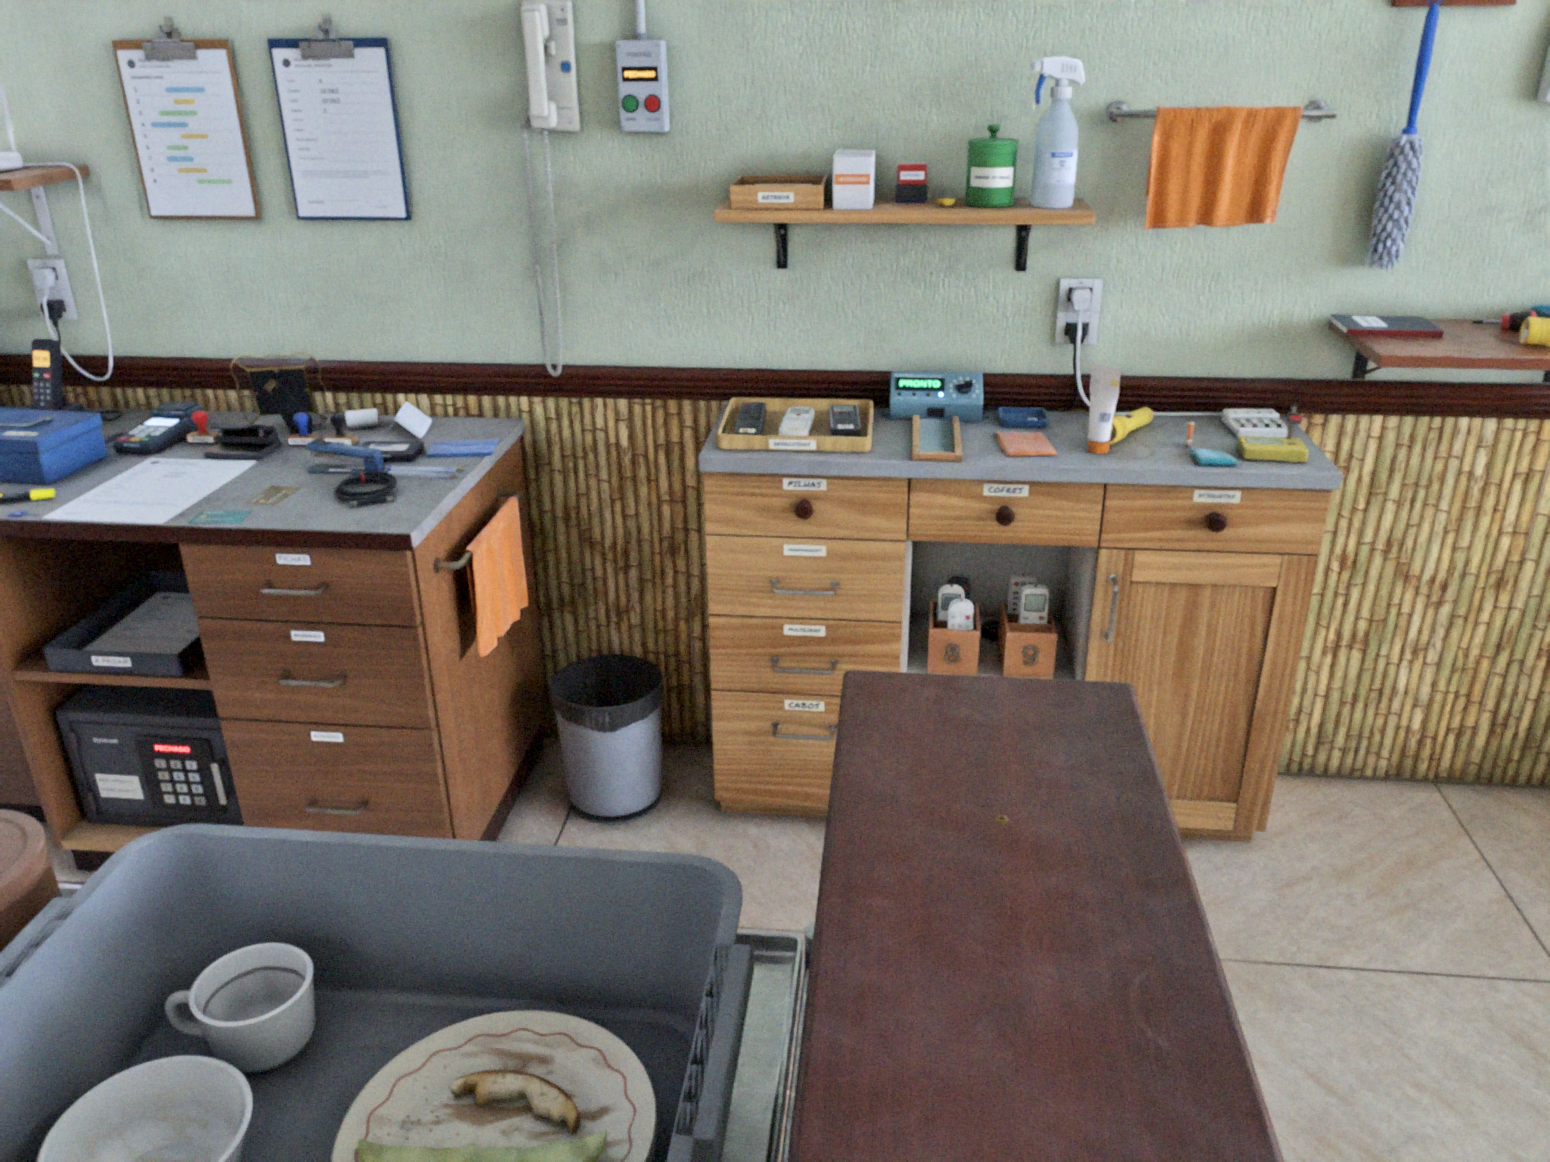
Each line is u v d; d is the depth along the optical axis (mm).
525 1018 854
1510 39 2006
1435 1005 2010
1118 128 2127
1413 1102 1832
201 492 2079
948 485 2099
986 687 875
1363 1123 1799
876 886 676
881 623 2224
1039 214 2040
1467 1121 1800
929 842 712
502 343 2414
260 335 2463
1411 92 2021
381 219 2324
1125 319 2262
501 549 2240
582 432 2470
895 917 653
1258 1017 1990
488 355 2428
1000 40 2090
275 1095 832
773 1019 896
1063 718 835
